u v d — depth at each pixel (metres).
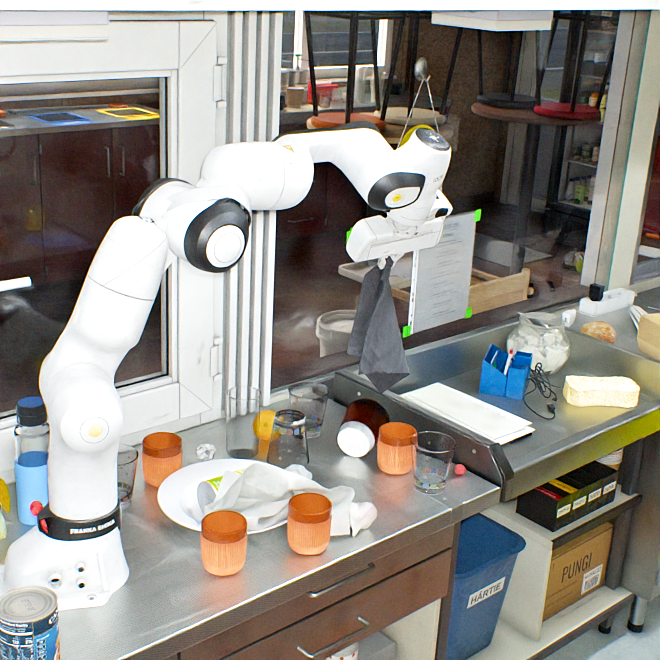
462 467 2.148
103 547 1.683
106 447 1.569
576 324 3.038
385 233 1.947
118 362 1.665
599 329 2.854
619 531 2.832
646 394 2.675
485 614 2.541
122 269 1.546
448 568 2.279
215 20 2.028
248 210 1.607
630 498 2.771
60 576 1.655
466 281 2.814
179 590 1.732
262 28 2.104
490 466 2.148
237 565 1.769
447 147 1.837
